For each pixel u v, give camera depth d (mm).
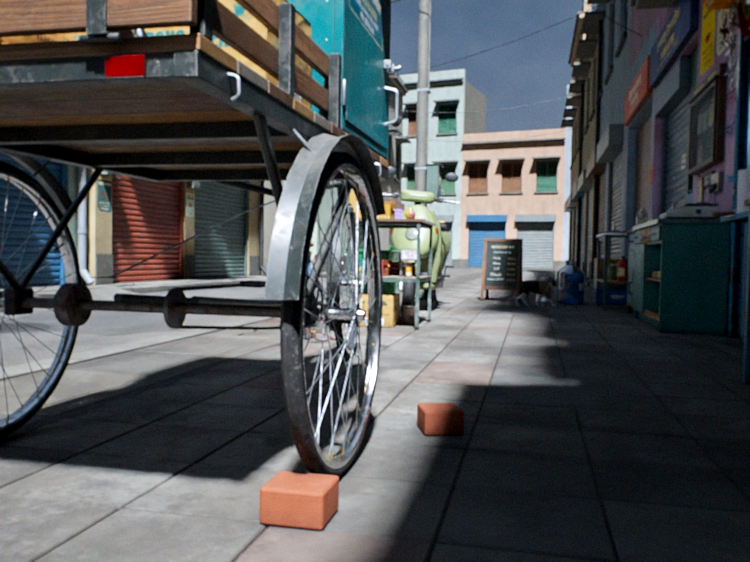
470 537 1216
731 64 4411
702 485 1524
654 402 2413
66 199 1991
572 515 1329
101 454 1681
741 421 2152
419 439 1866
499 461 1676
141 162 1953
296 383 1217
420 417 1953
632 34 10168
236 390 2492
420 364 3182
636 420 2135
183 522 1260
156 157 1942
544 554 1162
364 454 1719
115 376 2724
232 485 1467
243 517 1289
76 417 2044
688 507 1393
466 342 4043
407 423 2040
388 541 1193
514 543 1193
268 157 1271
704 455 1764
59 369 1984
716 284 4722
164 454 1685
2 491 1410
